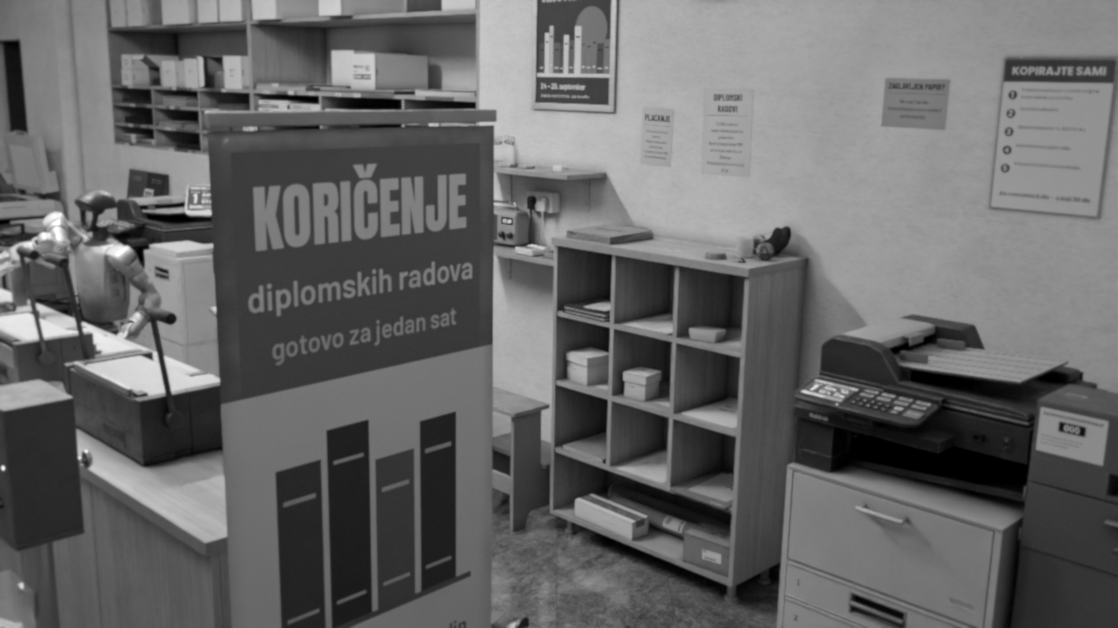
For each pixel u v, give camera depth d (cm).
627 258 388.4
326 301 185.1
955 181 326.1
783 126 365.7
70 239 402.0
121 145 733.9
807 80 356.8
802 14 354.8
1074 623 254.6
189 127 666.9
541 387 469.4
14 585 289.5
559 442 421.6
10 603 294.2
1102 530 246.7
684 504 417.7
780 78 364.0
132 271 395.2
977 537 262.1
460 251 205.9
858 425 280.4
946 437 270.7
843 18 344.6
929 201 332.8
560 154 441.8
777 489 377.0
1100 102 293.7
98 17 731.3
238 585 181.3
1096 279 301.5
